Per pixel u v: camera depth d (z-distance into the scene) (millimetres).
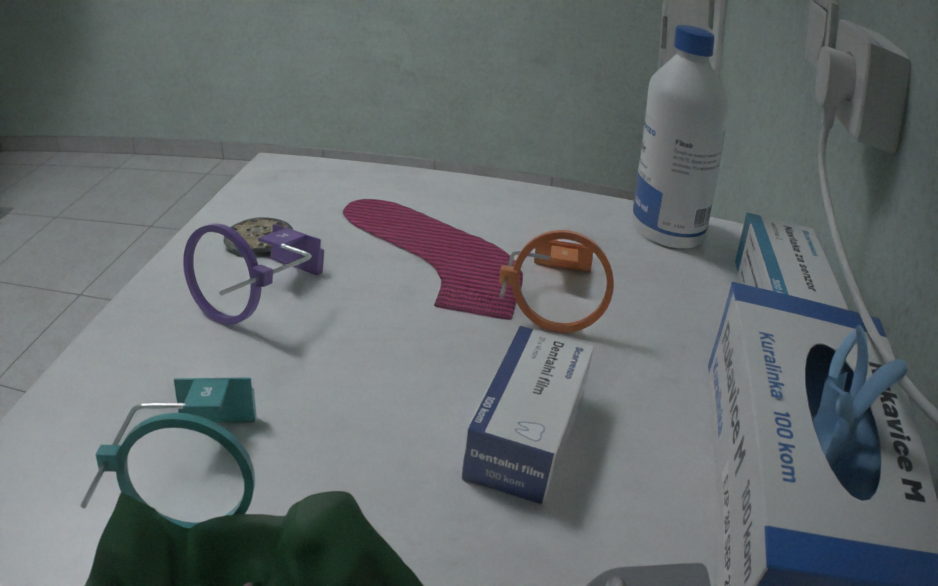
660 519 368
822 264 463
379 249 606
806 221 610
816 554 254
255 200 695
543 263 568
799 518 271
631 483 390
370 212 653
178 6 2662
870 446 331
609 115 2300
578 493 390
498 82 2398
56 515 410
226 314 551
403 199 673
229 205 691
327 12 2473
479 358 488
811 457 297
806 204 612
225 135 2970
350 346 509
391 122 2660
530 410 388
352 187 700
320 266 578
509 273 494
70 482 430
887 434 298
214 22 2657
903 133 359
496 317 520
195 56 2783
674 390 445
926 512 253
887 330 394
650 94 530
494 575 356
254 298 508
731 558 312
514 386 404
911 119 342
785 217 689
